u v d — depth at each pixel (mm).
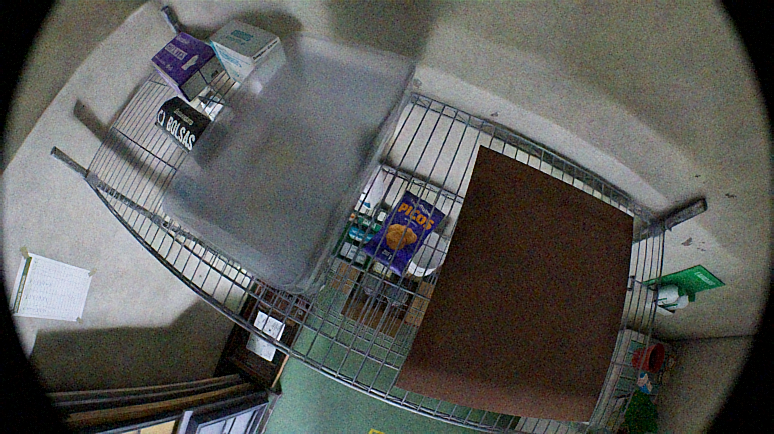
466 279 414
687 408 709
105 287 660
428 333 387
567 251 431
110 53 438
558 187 470
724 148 233
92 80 420
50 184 383
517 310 398
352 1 398
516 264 423
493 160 482
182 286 1141
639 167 404
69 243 482
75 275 515
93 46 374
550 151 512
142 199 777
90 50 371
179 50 516
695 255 468
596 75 319
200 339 1399
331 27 468
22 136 265
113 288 702
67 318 476
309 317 1934
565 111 411
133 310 824
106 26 381
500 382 360
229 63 478
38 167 332
